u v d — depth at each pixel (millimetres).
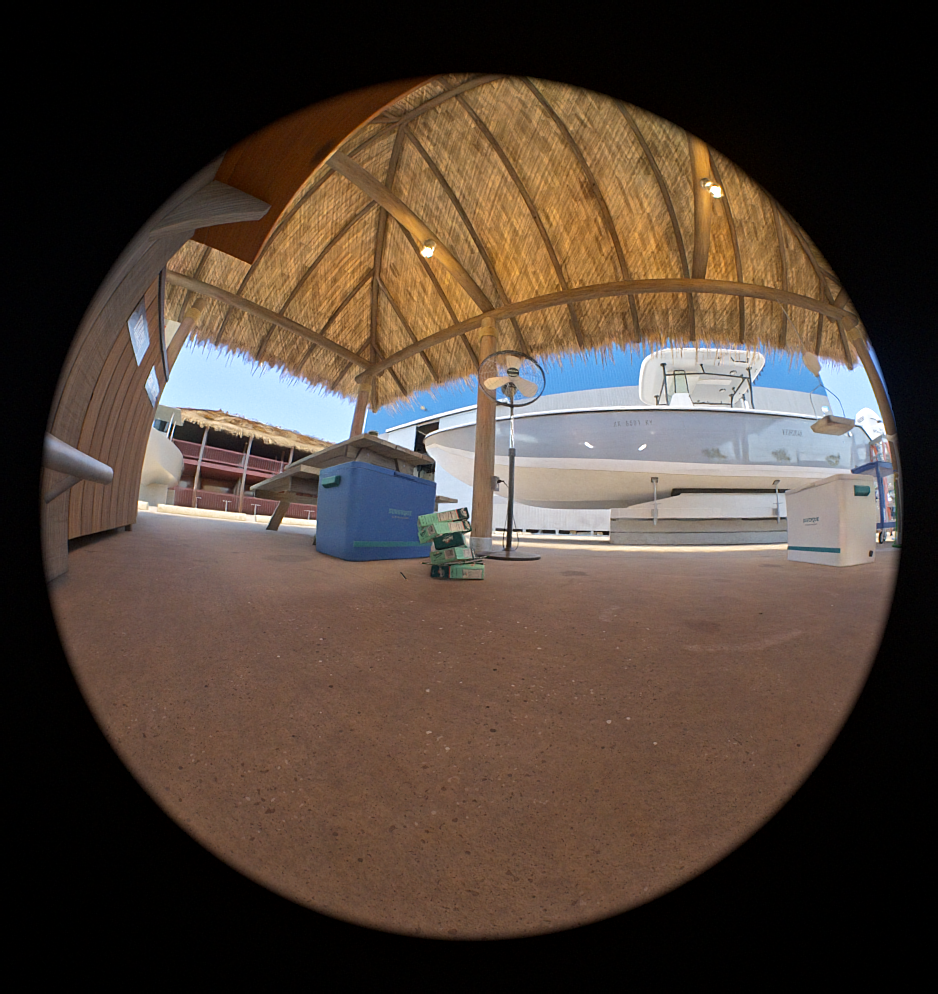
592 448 3584
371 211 1468
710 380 3511
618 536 3994
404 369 3609
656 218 889
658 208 773
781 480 1895
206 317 1389
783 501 1952
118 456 266
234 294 1348
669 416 2898
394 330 3055
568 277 1887
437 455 6078
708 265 979
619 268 1556
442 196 1350
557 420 3884
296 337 2547
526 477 4512
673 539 3441
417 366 3518
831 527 312
